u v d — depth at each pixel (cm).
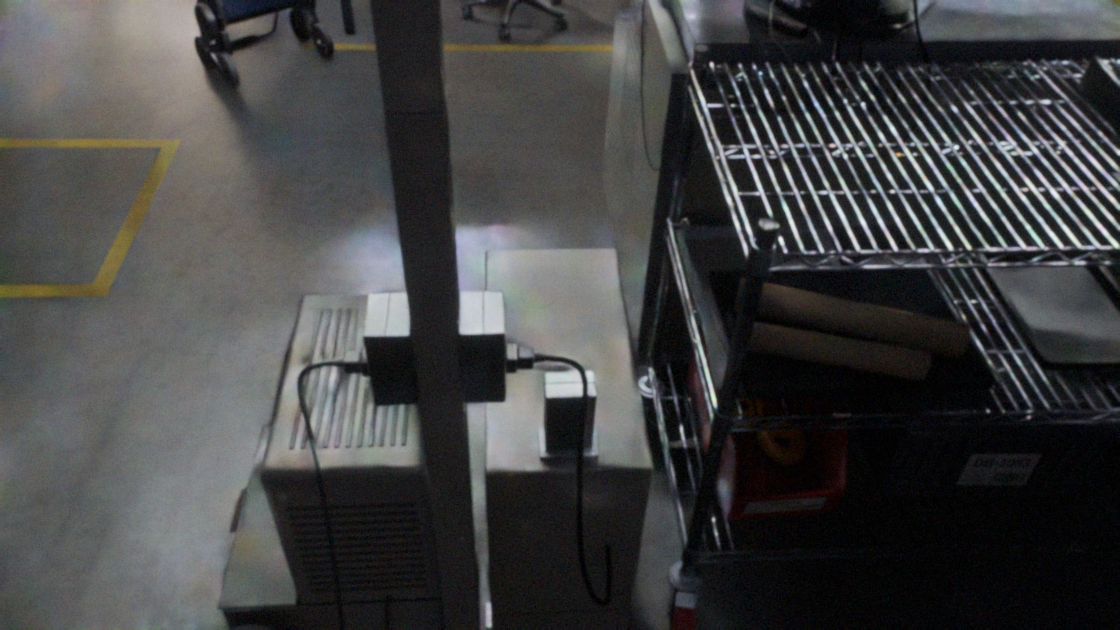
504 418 139.3
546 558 147.8
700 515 155.8
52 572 183.9
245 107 322.4
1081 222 191.2
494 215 279.4
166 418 214.5
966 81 166.1
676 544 192.9
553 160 303.8
